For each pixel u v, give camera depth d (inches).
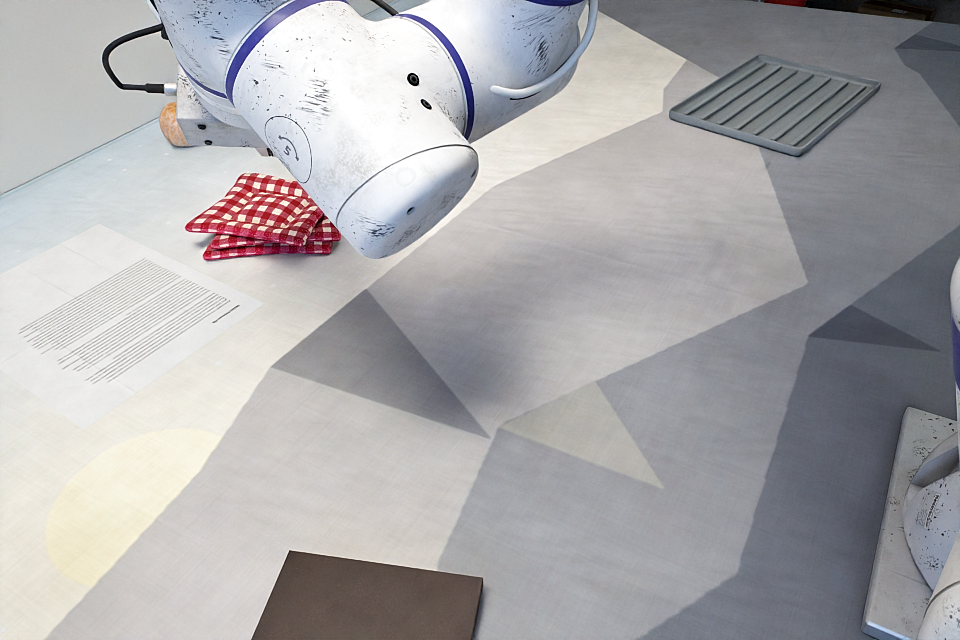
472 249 33.13
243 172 39.58
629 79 47.14
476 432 24.79
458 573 20.79
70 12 38.98
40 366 28.20
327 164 17.27
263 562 21.31
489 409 25.57
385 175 16.91
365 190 17.06
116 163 40.95
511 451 24.10
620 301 29.86
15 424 25.93
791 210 34.56
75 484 23.78
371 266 32.43
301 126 17.26
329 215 18.26
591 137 41.13
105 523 22.57
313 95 17.04
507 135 41.73
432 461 23.91
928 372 26.12
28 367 28.19
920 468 20.94
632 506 22.28
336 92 17.01
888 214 33.97
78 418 26.01
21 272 33.11
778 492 22.47
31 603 20.62
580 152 39.82
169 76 45.27
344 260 32.87
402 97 17.43
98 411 26.24
